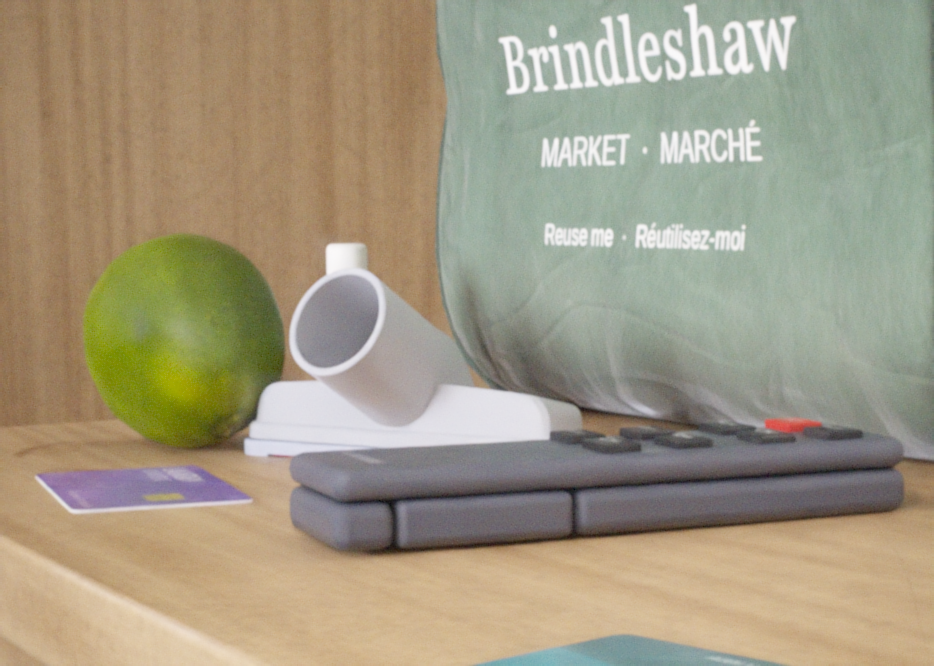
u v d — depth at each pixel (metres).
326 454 0.550
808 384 0.686
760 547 0.526
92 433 0.806
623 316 0.772
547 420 0.671
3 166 0.955
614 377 0.793
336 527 0.519
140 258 0.735
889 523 0.558
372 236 1.048
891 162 0.640
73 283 0.975
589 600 0.464
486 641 0.423
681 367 0.748
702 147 0.728
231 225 1.011
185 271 0.728
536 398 0.674
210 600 0.471
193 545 0.545
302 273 1.031
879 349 0.647
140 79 0.985
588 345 0.799
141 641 0.464
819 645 0.412
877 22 0.635
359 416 0.710
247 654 0.416
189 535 0.561
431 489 0.526
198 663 0.434
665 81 0.743
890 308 0.640
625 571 0.498
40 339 0.968
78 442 0.777
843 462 0.568
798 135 0.680
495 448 0.560
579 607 0.456
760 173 0.700
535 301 0.826
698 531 0.553
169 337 0.720
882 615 0.439
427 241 1.063
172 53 0.992
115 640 0.480
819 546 0.525
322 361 0.694
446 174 0.887
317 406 0.720
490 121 0.856
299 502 0.547
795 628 0.429
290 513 0.555
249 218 1.016
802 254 0.678
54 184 0.968
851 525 0.556
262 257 1.020
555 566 0.506
